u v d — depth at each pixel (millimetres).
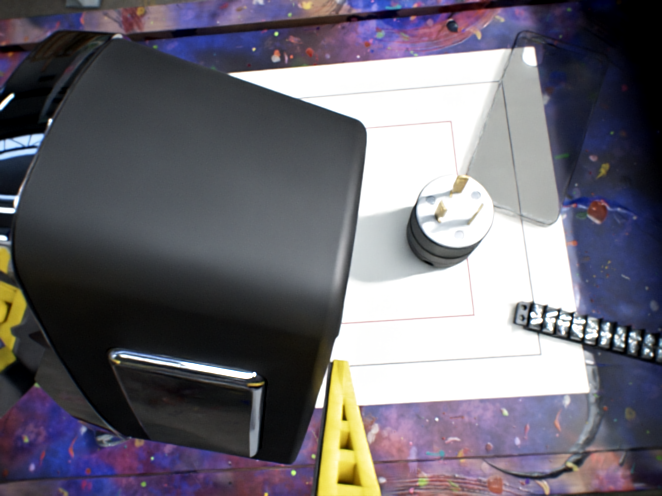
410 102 447
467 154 434
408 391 397
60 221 87
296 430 131
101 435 390
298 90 456
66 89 96
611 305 402
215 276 89
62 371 118
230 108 104
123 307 94
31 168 89
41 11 1500
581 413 387
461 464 373
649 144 427
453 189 346
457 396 394
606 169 424
